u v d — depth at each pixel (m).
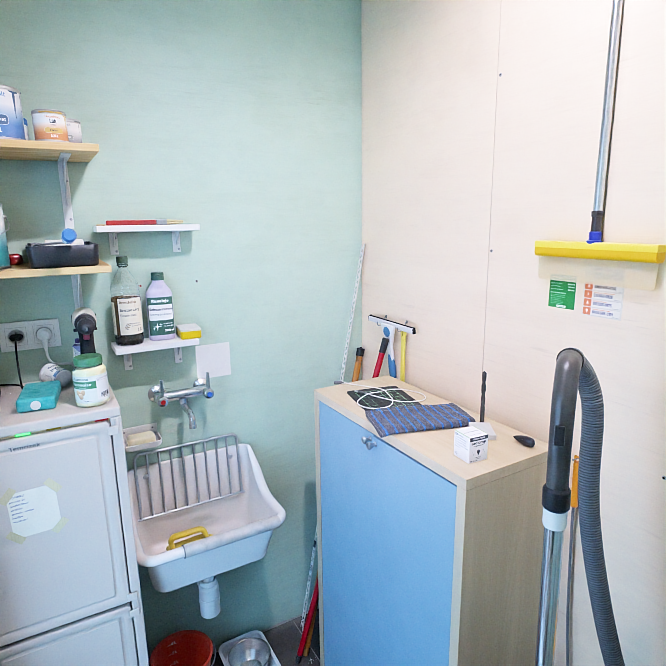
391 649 1.444
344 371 2.023
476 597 1.182
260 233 1.796
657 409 1.092
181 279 1.687
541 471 1.220
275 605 2.121
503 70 1.333
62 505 1.278
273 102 1.734
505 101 1.339
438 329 1.677
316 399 1.675
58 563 1.298
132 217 1.578
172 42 1.545
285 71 1.736
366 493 1.469
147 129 1.554
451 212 1.561
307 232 1.886
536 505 1.235
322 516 1.747
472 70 1.423
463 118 1.473
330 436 1.624
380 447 1.367
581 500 0.994
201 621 1.958
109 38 1.461
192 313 1.726
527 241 1.332
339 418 1.557
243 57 1.658
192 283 1.708
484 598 1.198
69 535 1.300
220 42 1.614
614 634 1.024
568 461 0.832
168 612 1.882
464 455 1.169
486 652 1.242
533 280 1.330
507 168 1.360
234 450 1.884
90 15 1.428
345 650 1.715
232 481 1.903
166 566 1.517
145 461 1.737
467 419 1.368
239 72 1.660
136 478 1.711
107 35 1.457
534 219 1.305
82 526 1.312
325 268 1.951
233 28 1.626
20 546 1.246
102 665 1.406
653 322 1.078
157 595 1.847
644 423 1.120
